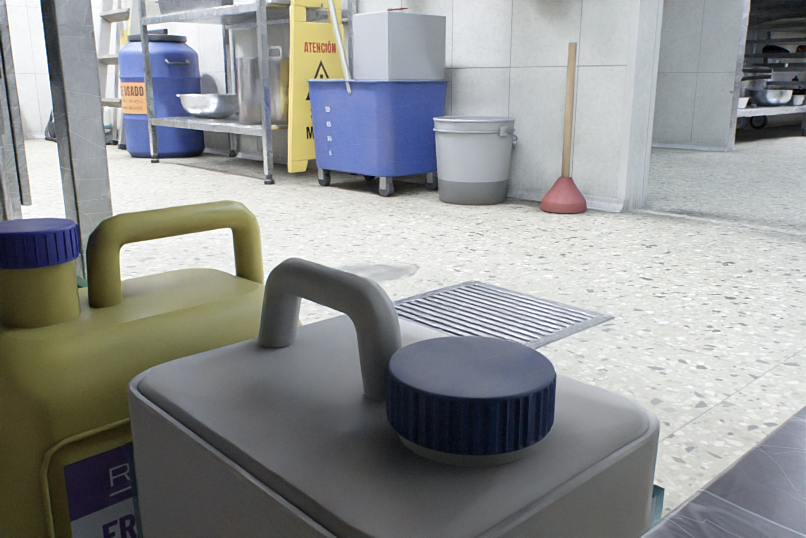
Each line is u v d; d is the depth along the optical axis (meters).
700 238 1.713
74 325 0.371
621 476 0.255
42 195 2.354
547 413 0.247
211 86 3.640
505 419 0.232
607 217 1.976
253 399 0.290
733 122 3.799
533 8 2.167
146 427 0.295
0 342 0.353
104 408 0.353
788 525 0.205
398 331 0.291
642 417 0.278
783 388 0.880
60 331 0.362
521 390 0.235
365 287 0.291
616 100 2.019
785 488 0.223
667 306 1.199
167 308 0.399
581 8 2.051
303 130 2.592
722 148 3.812
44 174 2.878
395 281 1.348
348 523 0.209
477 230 1.805
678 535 0.200
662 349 1.007
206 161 3.340
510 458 0.242
